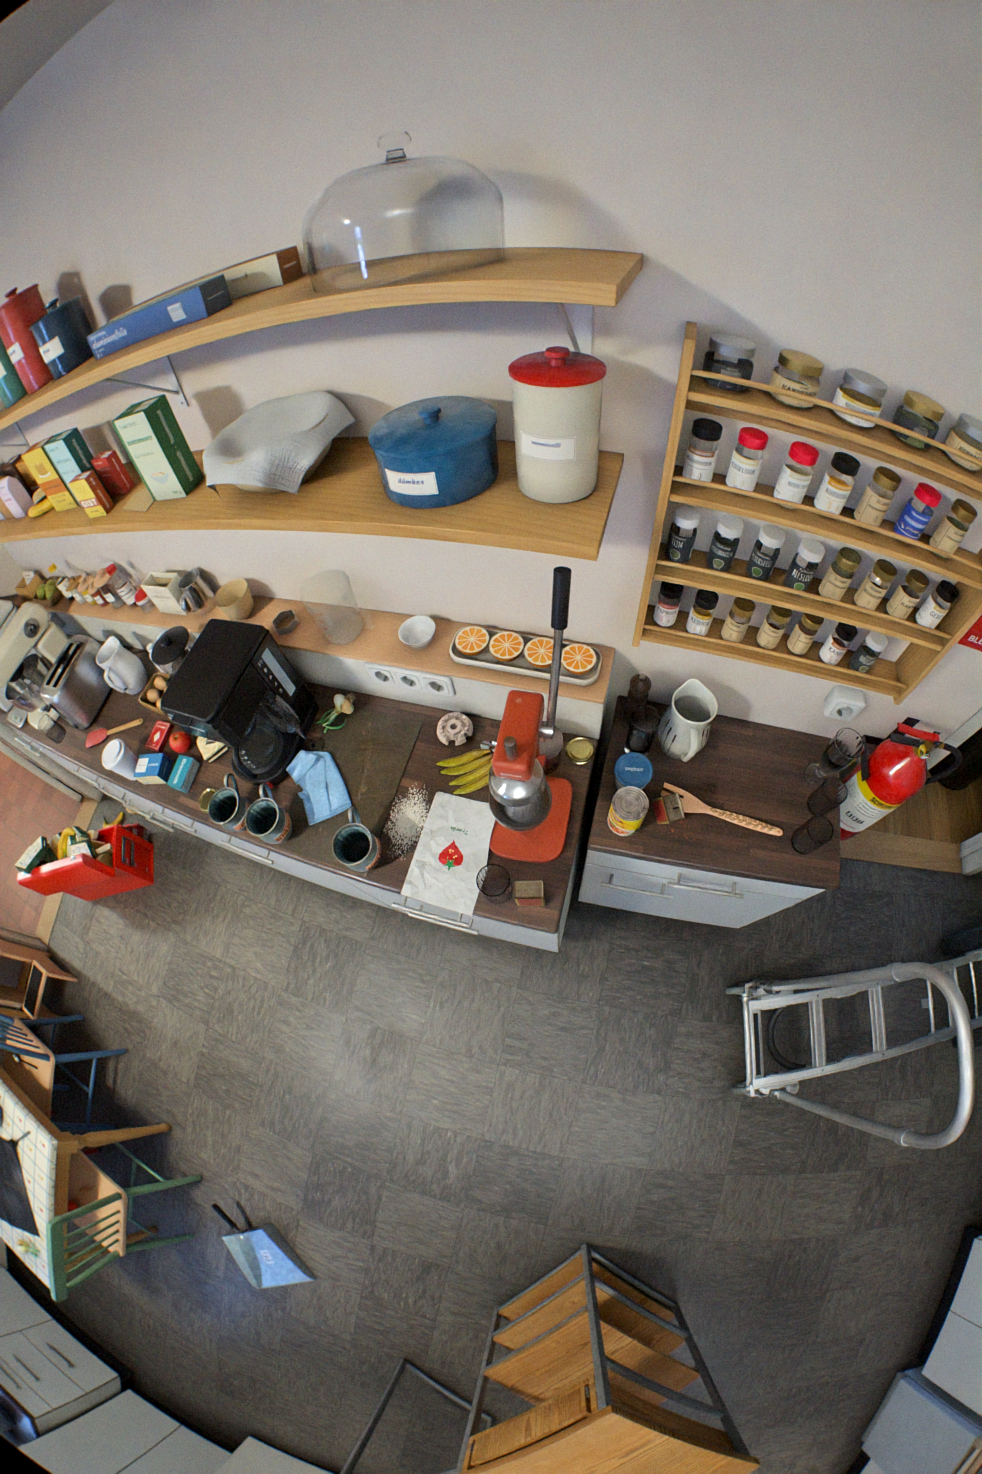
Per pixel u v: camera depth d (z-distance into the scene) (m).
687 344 0.459
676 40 0.170
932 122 0.163
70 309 0.356
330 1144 1.353
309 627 1.140
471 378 0.627
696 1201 1.289
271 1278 0.973
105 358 0.403
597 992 1.709
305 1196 1.220
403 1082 1.510
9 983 1.251
